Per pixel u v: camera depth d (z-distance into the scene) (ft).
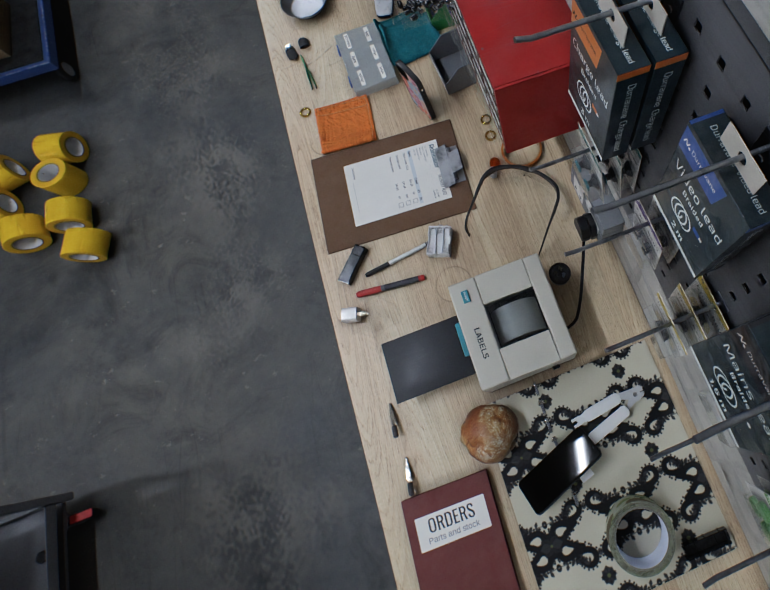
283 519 5.366
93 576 5.208
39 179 6.420
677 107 1.547
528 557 2.715
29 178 6.702
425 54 3.841
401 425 2.950
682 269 2.042
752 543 2.665
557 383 3.019
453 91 3.724
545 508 2.655
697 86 1.377
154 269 6.333
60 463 5.575
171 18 7.713
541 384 3.018
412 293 3.222
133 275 6.308
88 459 5.586
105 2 7.823
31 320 6.122
